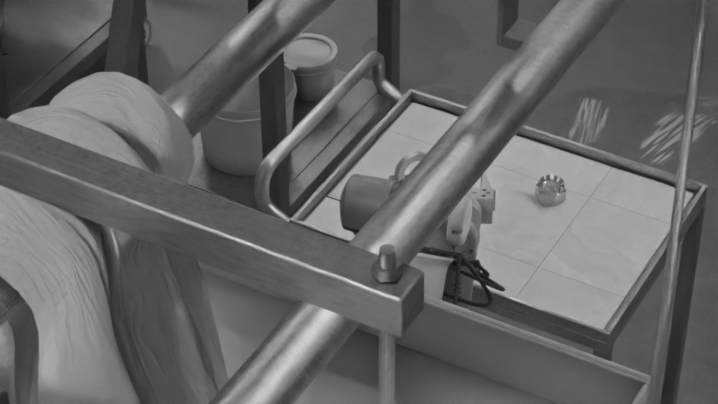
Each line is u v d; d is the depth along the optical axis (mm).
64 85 4566
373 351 1982
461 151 1393
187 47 4932
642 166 3198
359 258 1085
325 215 3130
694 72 1543
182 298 1407
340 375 1955
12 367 1396
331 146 4266
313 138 4290
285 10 1544
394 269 1063
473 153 1397
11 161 1166
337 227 3106
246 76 1499
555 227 3101
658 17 5027
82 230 1282
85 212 1157
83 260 1279
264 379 1208
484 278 2750
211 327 1505
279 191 4029
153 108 1376
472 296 2979
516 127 1446
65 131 1339
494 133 1420
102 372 1308
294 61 4350
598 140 4606
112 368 1314
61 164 1156
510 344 1903
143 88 1383
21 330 1483
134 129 1377
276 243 1096
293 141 3135
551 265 3027
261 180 3085
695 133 4625
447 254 2570
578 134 4625
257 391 1200
